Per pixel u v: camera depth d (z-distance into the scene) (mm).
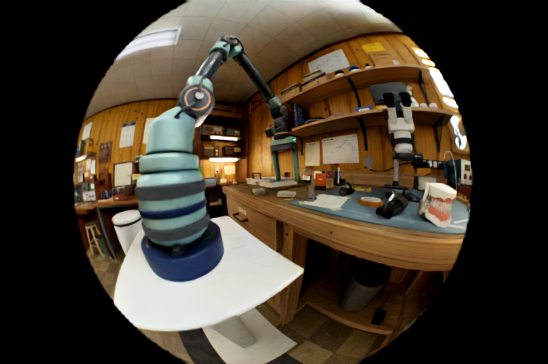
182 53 491
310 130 842
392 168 503
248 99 1782
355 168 728
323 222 212
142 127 986
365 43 308
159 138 118
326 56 660
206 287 111
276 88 1261
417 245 68
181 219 134
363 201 257
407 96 126
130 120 786
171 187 121
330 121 634
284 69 1067
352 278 398
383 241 120
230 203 665
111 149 599
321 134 910
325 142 891
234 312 81
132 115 789
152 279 80
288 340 272
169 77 752
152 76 553
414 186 359
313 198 328
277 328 386
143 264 97
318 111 893
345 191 358
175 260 105
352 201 301
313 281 687
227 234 276
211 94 171
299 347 206
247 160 1871
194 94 145
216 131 1584
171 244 120
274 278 144
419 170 350
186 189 140
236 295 108
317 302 487
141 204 102
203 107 165
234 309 85
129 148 883
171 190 121
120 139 718
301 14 248
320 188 514
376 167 602
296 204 312
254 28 439
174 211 124
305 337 284
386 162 542
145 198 99
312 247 569
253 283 133
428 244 50
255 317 472
